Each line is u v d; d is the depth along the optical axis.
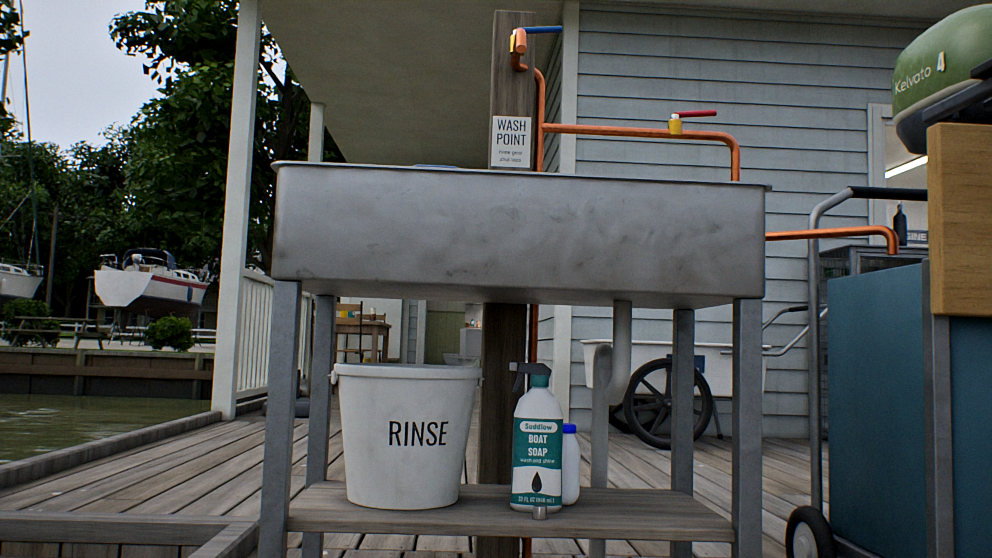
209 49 17.241
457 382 1.400
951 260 1.282
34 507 2.265
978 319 1.318
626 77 5.207
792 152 5.212
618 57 5.217
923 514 1.352
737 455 1.307
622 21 5.237
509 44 1.806
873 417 1.525
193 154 18.947
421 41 5.995
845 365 1.643
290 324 1.282
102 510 2.255
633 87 5.196
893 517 1.443
